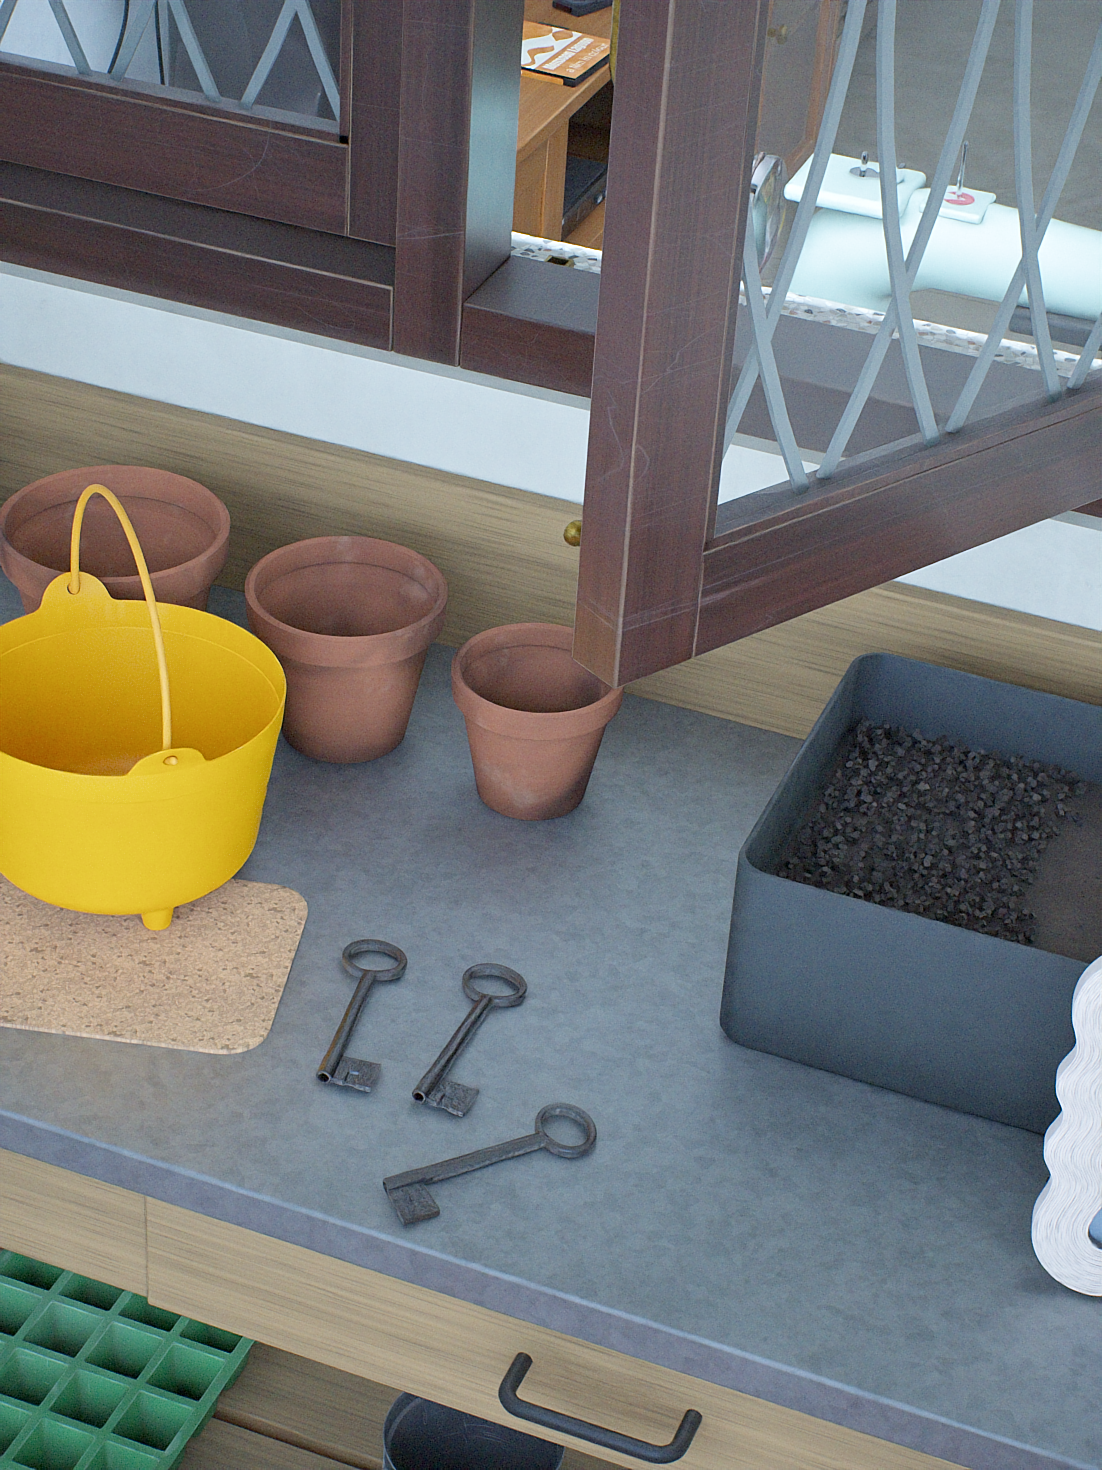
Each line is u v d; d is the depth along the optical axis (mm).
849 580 1661
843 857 1750
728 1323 1539
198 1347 2215
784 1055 1713
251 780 1745
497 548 2013
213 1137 1636
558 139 3427
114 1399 2191
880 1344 1533
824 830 1767
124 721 1880
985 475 1695
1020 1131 1677
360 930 1797
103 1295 2300
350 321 2005
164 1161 1618
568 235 3650
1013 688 1828
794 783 1751
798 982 1680
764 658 1977
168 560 2003
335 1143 1637
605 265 1463
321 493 2045
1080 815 1794
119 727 1881
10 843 1742
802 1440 1582
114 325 2062
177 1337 2223
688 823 1909
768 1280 1567
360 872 1846
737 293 1486
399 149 1921
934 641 1920
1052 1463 1479
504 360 1975
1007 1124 1679
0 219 2071
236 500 2076
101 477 1991
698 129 1410
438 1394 1674
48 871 1738
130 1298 2256
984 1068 1662
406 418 2010
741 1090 1693
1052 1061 1641
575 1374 1623
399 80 1954
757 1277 1569
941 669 1841
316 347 2008
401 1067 1694
